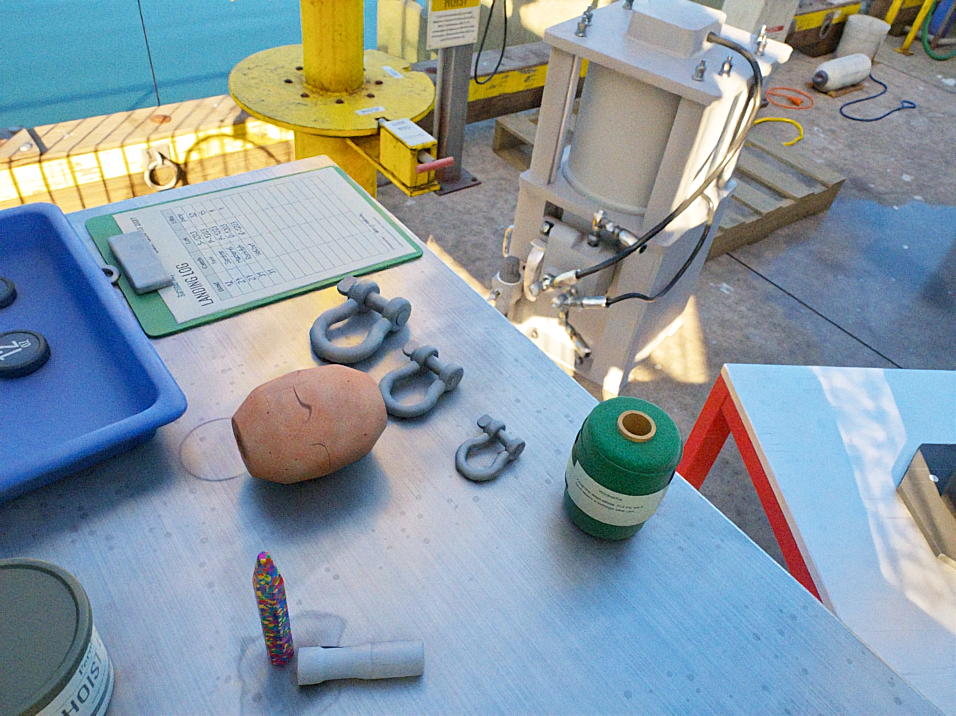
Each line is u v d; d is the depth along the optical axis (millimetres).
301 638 505
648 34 1552
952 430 863
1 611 411
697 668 523
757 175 2754
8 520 543
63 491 566
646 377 2050
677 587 570
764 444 809
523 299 2030
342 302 772
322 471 566
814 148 3322
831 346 2258
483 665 506
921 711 520
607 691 503
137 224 820
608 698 500
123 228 811
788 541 751
